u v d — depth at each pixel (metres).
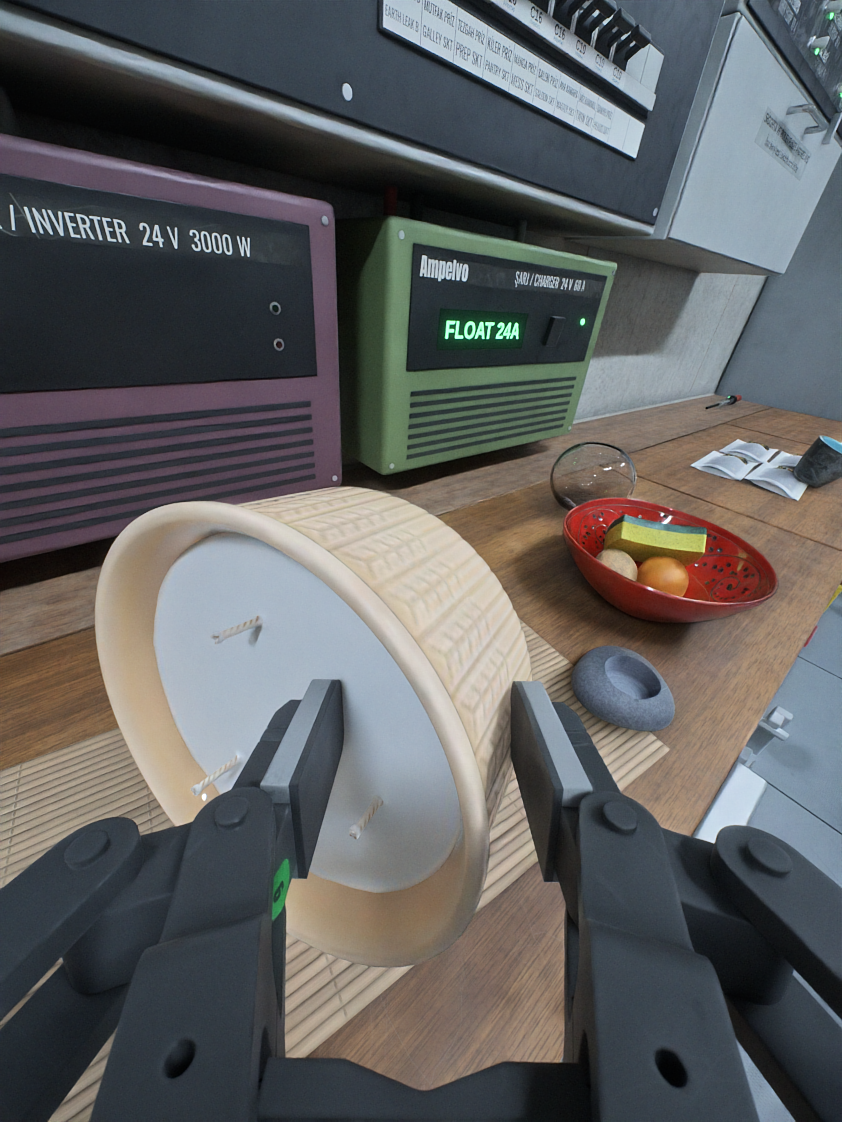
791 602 0.479
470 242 0.480
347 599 0.080
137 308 0.322
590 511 0.492
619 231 0.625
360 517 0.111
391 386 0.505
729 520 0.654
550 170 0.462
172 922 0.051
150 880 0.060
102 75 0.254
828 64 0.715
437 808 0.106
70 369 0.314
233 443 0.418
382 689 0.103
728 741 0.316
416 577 0.100
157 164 0.405
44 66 0.250
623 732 0.311
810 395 1.479
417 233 0.436
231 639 0.127
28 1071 0.052
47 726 0.281
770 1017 0.057
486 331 0.556
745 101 0.619
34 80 0.272
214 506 0.092
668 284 1.090
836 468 0.773
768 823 0.879
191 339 0.353
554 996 0.193
